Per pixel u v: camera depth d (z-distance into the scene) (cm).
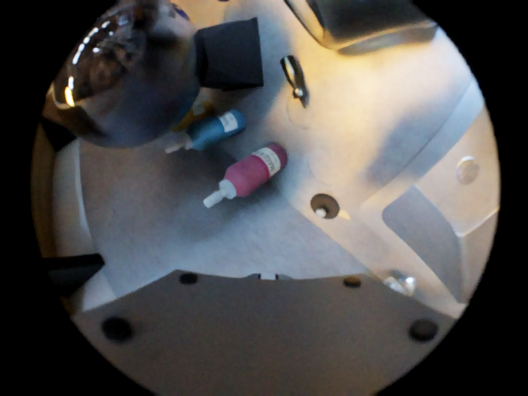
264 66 20.7
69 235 16.2
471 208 19.1
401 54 9.0
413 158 13.9
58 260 8.5
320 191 27.5
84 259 13.5
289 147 26.9
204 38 13.9
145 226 23.8
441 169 24.2
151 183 29.6
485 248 11.3
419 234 21.4
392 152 15.7
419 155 13.1
